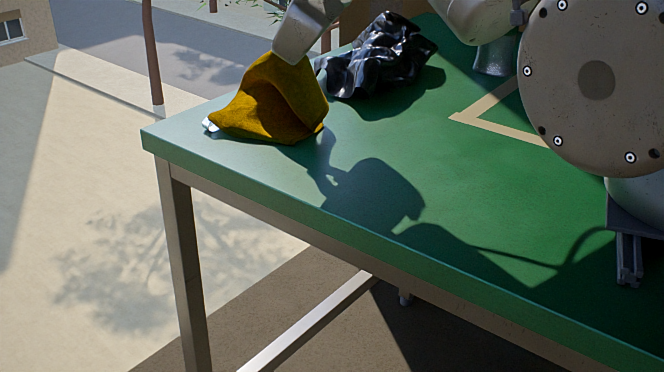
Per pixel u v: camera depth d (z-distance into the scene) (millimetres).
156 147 903
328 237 762
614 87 468
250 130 879
